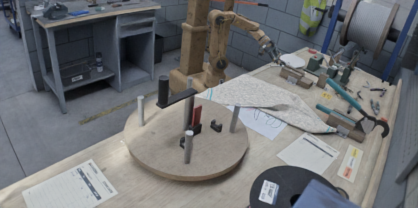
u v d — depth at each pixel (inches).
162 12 127.82
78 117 85.29
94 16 76.54
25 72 105.44
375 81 58.22
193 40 54.27
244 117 37.27
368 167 31.20
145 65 113.09
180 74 58.28
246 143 29.75
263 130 35.25
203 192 25.23
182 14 139.28
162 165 25.14
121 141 29.56
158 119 31.25
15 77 100.67
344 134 36.83
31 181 22.30
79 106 90.62
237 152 28.27
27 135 73.24
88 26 100.07
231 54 140.82
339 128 37.13
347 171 30.09
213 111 34.33
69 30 94.10
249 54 133.00
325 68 55.12
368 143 35.83
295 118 37.11
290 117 37.41
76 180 23.66
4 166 61.35
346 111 43.14
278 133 35.12
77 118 84.75
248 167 29.01
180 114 32.76
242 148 28.93
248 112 38.51
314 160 31.26
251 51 131.45
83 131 79.84
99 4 84.56
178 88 59.00
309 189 8.39
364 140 36.36
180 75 58.06
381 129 39.72
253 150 31.58
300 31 109.98
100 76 95.71
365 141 36.17
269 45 49.49
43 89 96.01
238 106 28.89
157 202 23.41
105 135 80.09
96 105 92.76
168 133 29.35
